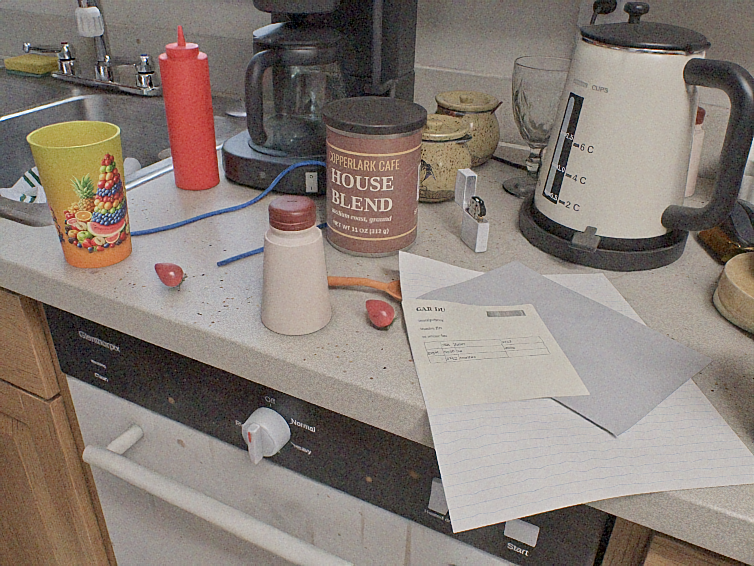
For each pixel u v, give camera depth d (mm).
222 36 1183
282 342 552
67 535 954
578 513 497
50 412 807
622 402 496
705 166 896
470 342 555
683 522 428
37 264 654
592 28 635
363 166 635
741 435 470
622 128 625
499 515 426
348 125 616
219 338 559
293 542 607
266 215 768
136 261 665
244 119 1080
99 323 633
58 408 813
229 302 603
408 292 594
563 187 679
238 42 1149
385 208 658
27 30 1371
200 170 812
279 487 666
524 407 488
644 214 657
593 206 662
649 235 670
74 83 1251
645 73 602
